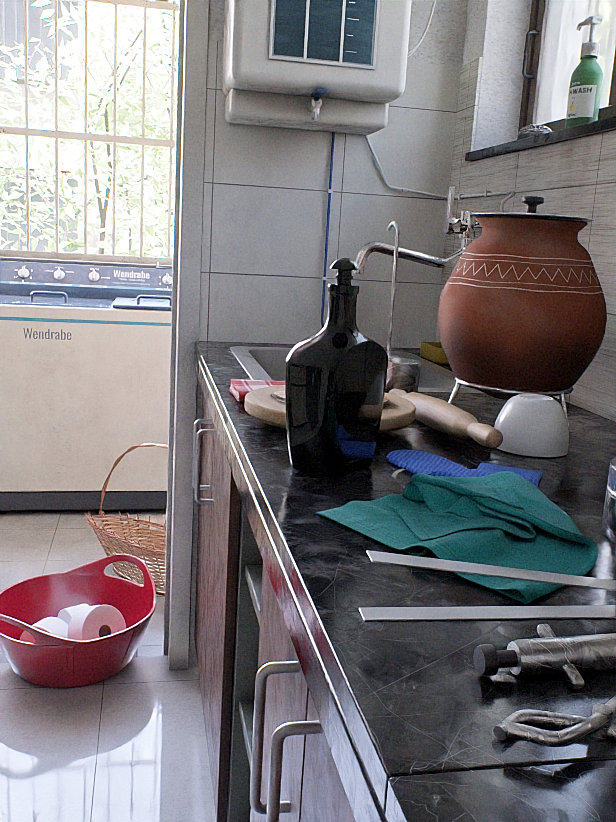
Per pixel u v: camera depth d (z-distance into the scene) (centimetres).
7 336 290.3
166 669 204.6
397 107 186.4
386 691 44.9
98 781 161.6
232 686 135.0
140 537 275.4
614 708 41.9
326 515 72.3
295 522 71.0
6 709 183.7
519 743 40.8
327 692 49.6
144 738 176.2
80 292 326.6
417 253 159.5
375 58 160.7
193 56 175.1
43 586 219.2
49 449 301.5
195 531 199.2
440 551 62.6
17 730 176.3
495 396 120.2
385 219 191.3
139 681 198.4
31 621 215.1
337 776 56.2
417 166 190.2
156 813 153.6
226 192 183.0
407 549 65.6
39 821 149.8
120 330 297.5
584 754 40.2
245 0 154.2
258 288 189.0
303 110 168.7
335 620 53.0
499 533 66.9
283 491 79.5
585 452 102.9
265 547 75.3
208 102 178.3
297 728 61.5
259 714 70.6
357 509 74.1
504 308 109.6
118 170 759.9
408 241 193.5
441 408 106.5
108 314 295.4
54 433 300.7
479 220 117.1
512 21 176.2
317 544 66.1
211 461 163.0
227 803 139.5
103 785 160.5
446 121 189.3
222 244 185.3
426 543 63.6
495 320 110.2
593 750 40.6
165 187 878.8
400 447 99.8
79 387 298.9
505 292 109.8
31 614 215.5
